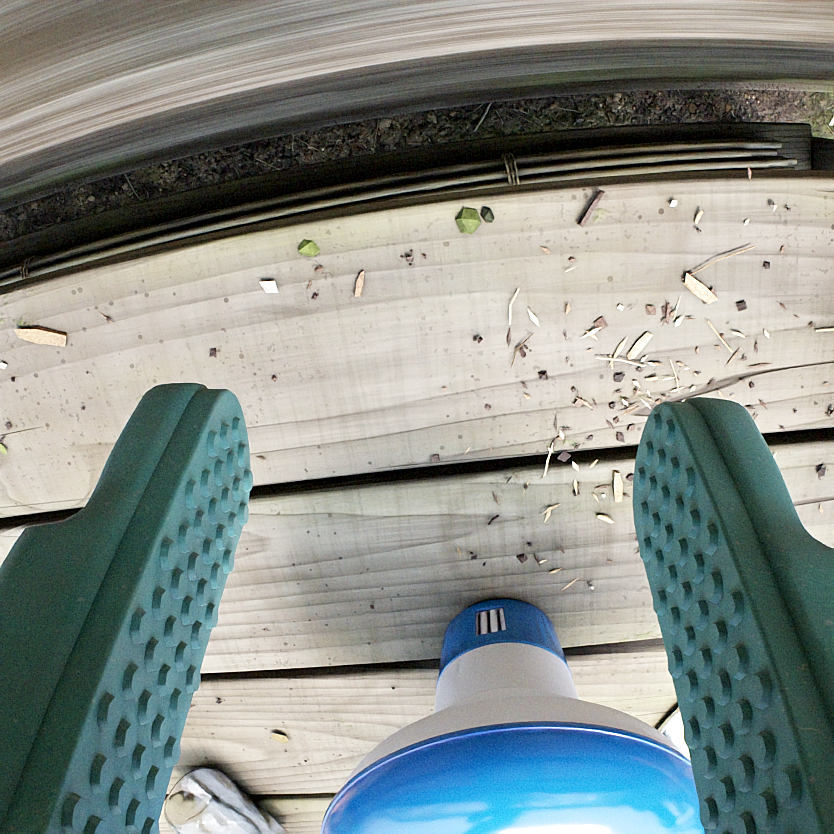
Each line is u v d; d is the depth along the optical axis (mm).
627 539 255
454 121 836
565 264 201
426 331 215
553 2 159
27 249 701
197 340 221
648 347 213
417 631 286
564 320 210
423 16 164
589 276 202
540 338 214
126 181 896
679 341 211
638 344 211
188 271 208
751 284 199
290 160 875
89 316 217
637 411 226
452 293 208
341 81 298
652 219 191
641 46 272
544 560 261
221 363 225
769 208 185
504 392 225
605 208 190
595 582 266
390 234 199
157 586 60
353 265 205
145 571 57
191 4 94
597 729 167
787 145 594
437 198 198
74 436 243
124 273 209
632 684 297
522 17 174
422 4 117
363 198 617
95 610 53
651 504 80
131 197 908
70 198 909
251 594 280
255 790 357
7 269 675
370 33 176
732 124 591
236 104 309
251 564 271
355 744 329
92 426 241
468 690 232
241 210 636
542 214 193
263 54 180
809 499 240
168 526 62
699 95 786
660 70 468
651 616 275
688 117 804
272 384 228
